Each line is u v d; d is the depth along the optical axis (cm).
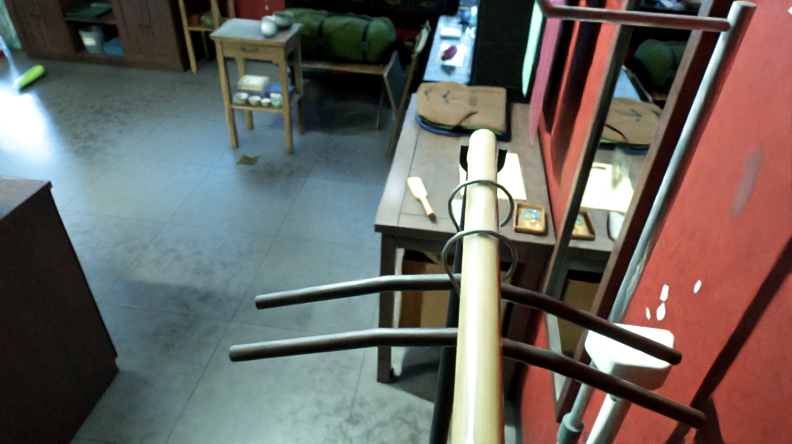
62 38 442.7
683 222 76.5
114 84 424.0
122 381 201.1
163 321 226.0
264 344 46.0
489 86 249.0
